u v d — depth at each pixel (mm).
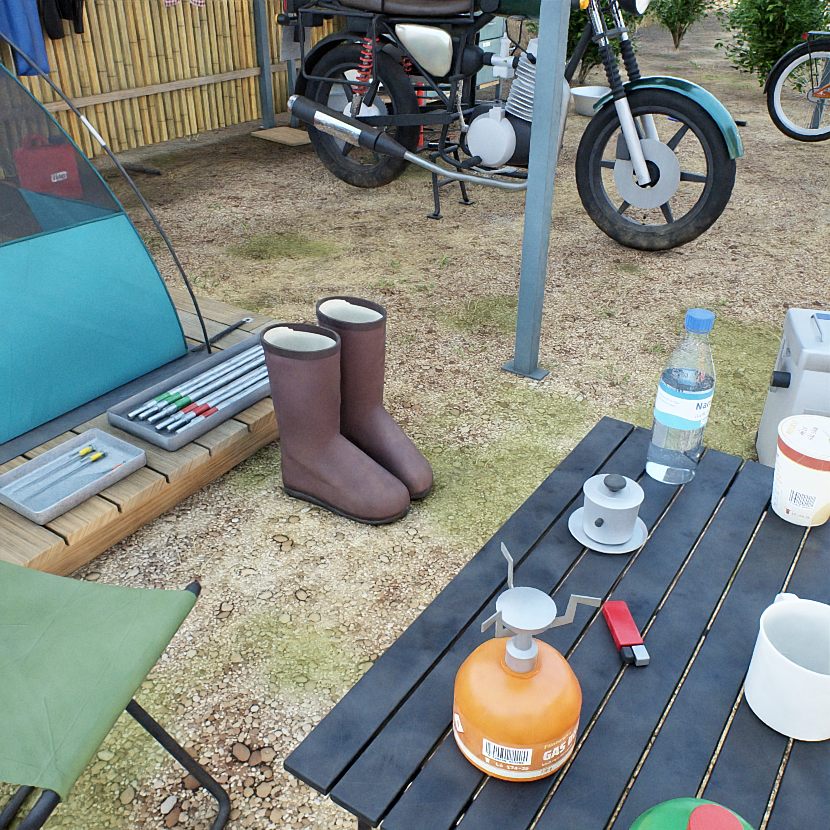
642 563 963
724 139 2848
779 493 1027
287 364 1591
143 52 4222
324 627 1470
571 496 1075
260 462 1919
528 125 3202
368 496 1692
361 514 1710
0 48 3626
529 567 955
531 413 2121
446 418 2097
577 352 2428
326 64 3616
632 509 963
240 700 1330
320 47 3687
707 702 790
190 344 2164
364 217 3537
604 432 1212
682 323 2611
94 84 4046
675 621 882
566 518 1035
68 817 1153
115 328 1929
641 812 691
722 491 1087
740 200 3801
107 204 1901
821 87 4598
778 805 698
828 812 692
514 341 2489
